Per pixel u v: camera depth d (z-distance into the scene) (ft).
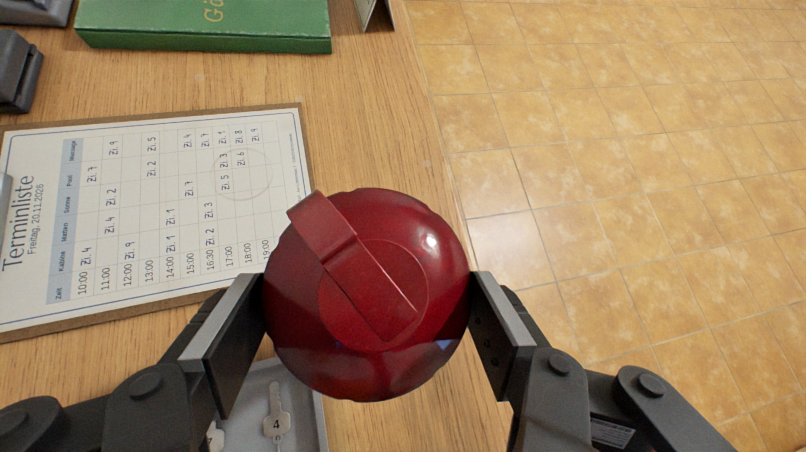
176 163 1.083
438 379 1.007
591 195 4.479
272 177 1.126
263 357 0.943
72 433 0.181
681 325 4.021
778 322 4.297
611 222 4.379
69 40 1.185
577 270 4.029
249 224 1.056
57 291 0.898
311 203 0.288
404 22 1.526
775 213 4.997
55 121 1.062
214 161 1.109
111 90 1.147
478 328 0.328
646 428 0.197
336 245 0.267
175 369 0.206
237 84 1.247
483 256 3.868
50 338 0.870
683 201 4.744
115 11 1.164
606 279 4.058
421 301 0.272
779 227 4.908
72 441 0.177
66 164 1.019
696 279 4.303
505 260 3.901
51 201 0.975
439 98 4.598
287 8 1.314
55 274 0.911
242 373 0.278
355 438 0.914
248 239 1.039
